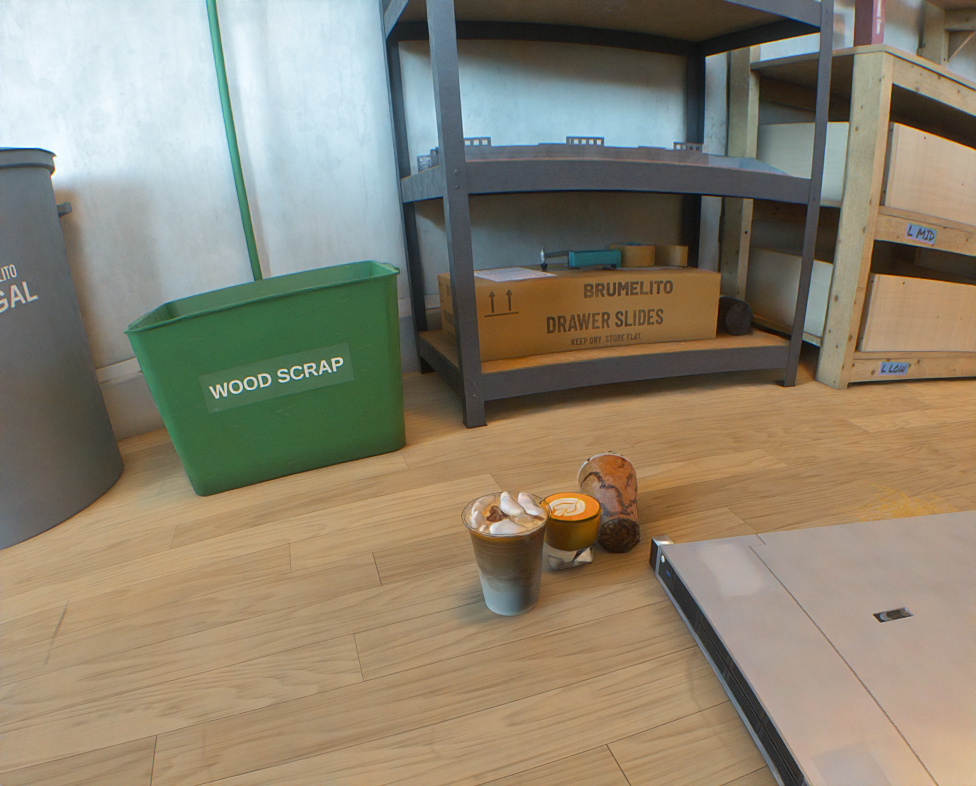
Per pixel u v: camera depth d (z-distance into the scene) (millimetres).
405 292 1383
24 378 817
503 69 1089
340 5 897
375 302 873
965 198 1047
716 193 968
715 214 1469
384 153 1149
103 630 705
